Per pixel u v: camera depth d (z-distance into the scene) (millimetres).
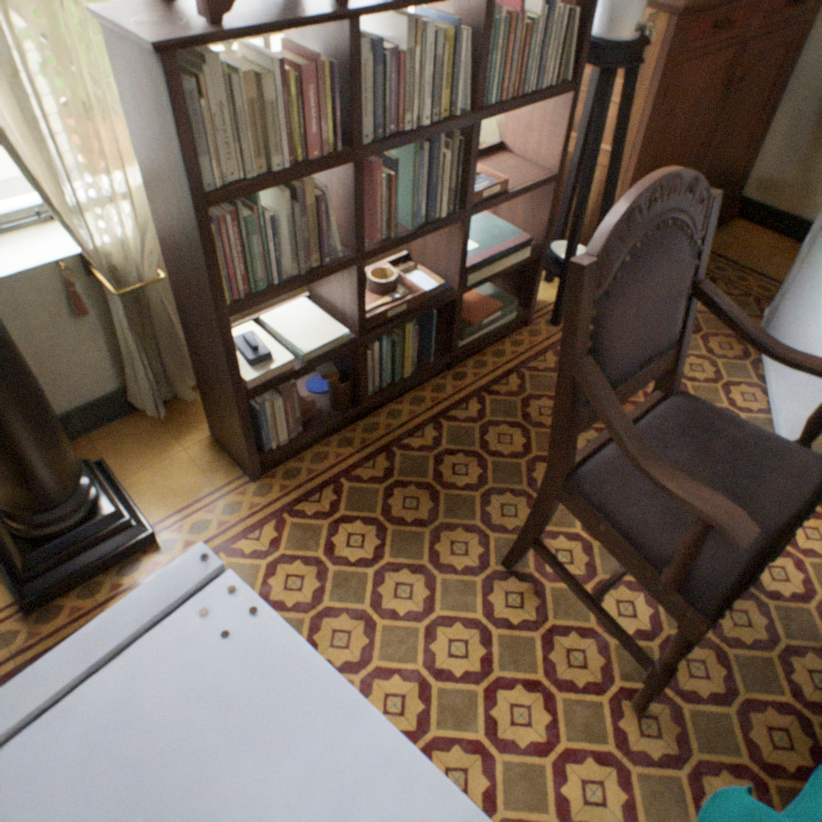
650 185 1063
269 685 587
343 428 2011
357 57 1317
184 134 1165
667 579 1139
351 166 1469
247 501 1796
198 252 1344
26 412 1332
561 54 1749
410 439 1985
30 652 1473
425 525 1756
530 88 1734
